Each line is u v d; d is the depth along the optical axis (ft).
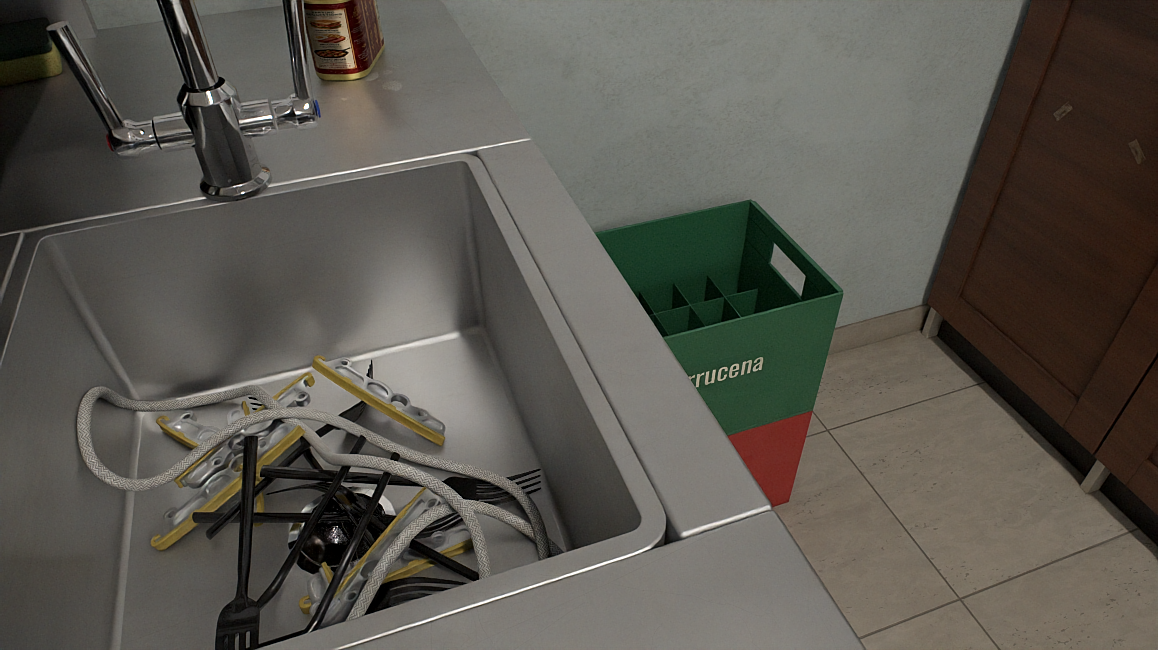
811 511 4.725
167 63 2.617
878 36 4.182
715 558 1.155
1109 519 4.642
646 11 3.649
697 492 1.247
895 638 4.106
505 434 2.139
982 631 4.125
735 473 1.274
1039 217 4.611
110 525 1.847
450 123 2.242
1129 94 3.911
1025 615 4.189
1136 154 3.949
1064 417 4.737
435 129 2.215
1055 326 4.680
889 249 5.301
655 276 4.458
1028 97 4.460
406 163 2.076
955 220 5.349
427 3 3.027
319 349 2.318
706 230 4.372
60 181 2.028
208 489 1.929
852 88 4.341
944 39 4.345
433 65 2.563
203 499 1.914
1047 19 4.225
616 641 1.060
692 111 4.079
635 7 3.619
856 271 5.326
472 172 2.038
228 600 1.770
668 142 4.149
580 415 1.470
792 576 1.131
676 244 4.361
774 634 1.064
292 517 1.858
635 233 4.212
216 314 2.128
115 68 2.594
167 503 1.977
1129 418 4.306
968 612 4.209
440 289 2.332
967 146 4.938
